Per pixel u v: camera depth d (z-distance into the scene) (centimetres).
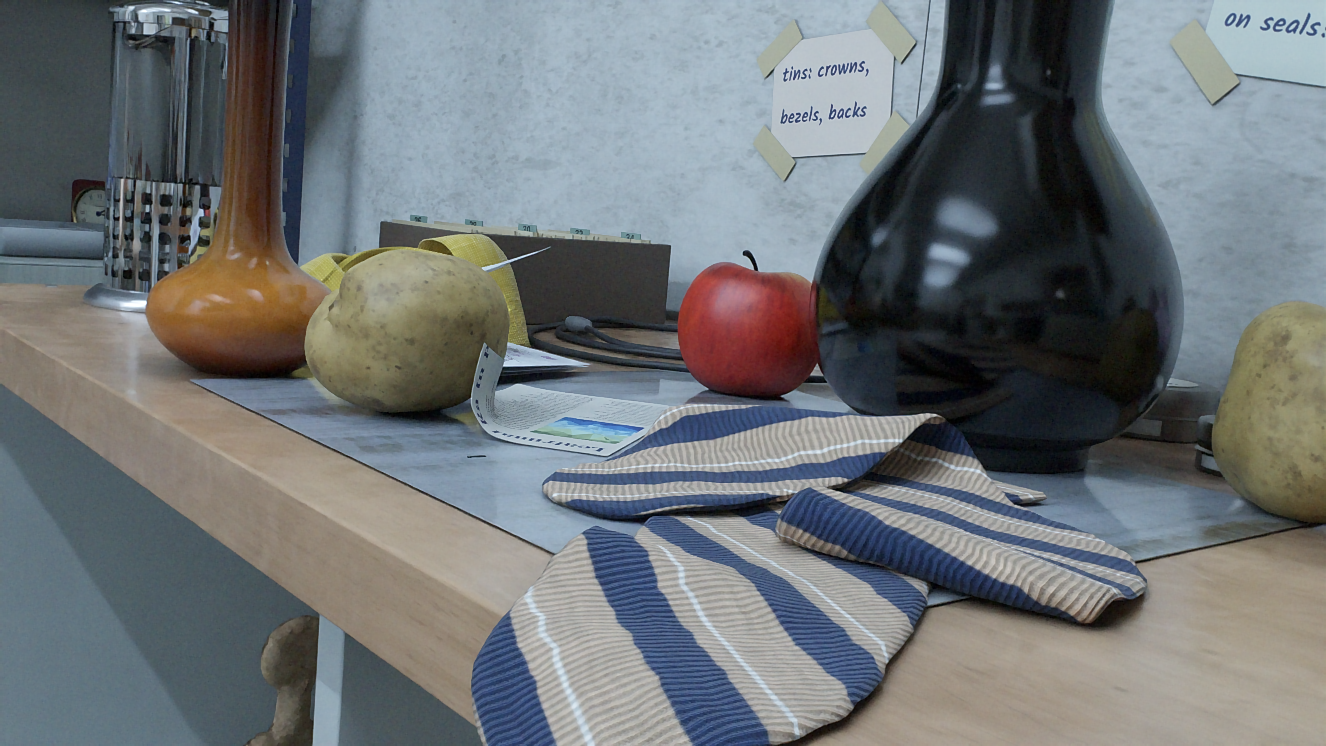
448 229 85.6
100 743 90.7
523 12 119.6
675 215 102.7
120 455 48.4
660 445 41.9
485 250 74.0
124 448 48.0
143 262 75.4
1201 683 26.8
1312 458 41.6
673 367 68.6
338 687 39.5
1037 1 47.0
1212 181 67.9
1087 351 44.7
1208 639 29.9
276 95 54.6
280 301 53.3
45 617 86.9
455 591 28.8
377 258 46.3
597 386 60.8
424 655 30.0
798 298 60.1
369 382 46.1
